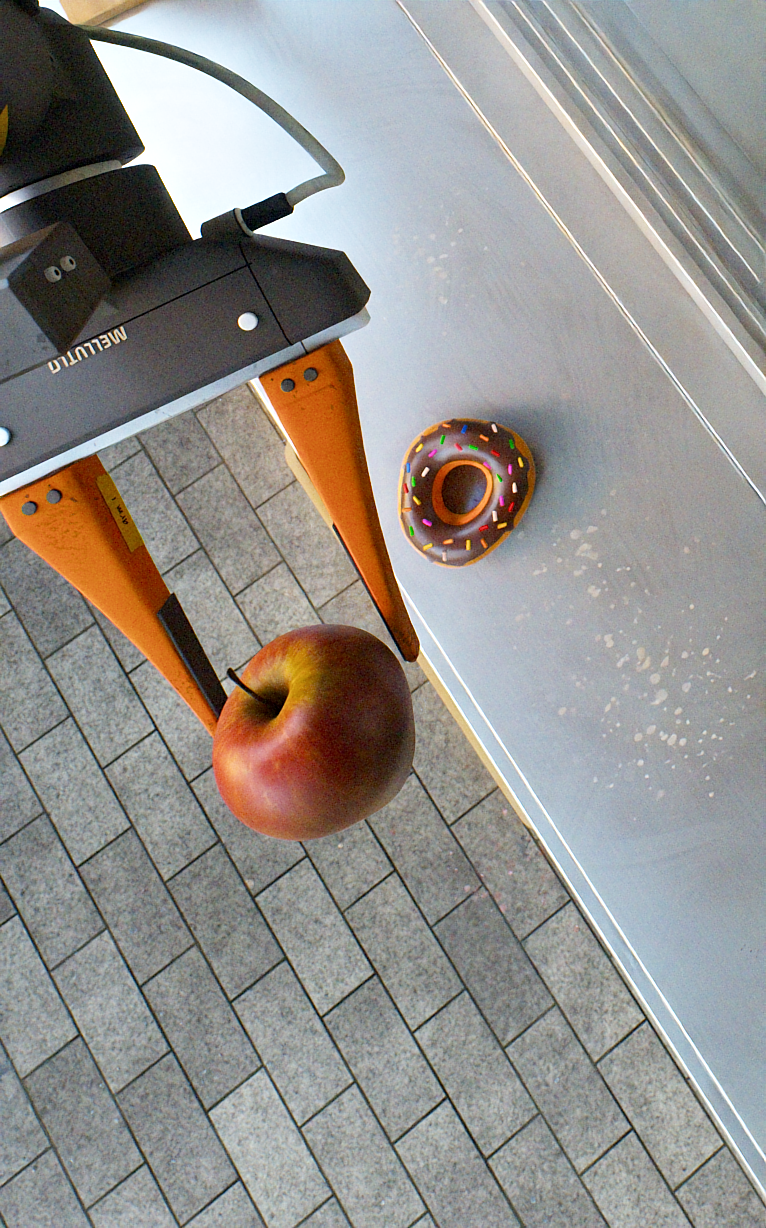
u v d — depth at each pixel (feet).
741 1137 1.868
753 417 2.152
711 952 1.898
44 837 4.537
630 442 2.133
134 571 0.936
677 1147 4.291
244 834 4.557
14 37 0.757
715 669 2.024
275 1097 4.307
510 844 4.569
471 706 2.044
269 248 0.920
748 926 1.910
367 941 4.460
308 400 0.943
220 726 0.898
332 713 0.866
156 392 0.898
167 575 4.829
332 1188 4.230
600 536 2.084
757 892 1.925
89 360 0.888
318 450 0.949
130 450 4.972
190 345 0.900
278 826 0.847
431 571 2.059
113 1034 4.352
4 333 0.666
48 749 4.628
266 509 4.915
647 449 2.130
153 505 4.909
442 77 2.334
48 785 4.591
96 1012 4.372
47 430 0.885
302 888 4.507
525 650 2.025
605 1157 4.277
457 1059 4.355
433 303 2.200
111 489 0.961
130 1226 4.183
